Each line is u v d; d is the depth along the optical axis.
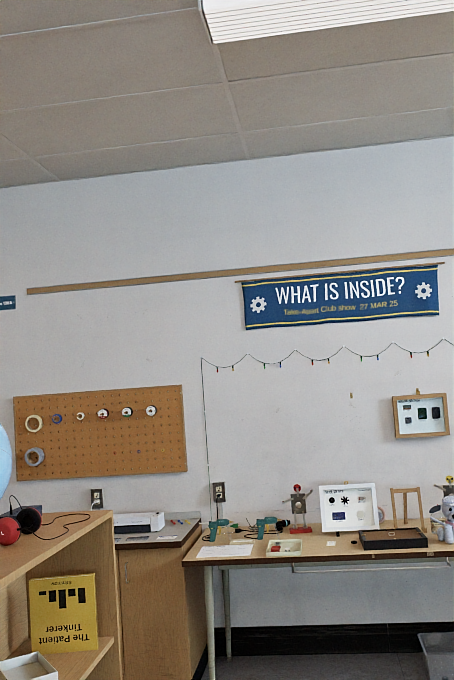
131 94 3.067
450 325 3.832
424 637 3.717
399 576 3.771
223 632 3.866
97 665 2.039
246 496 3.916
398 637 3.735
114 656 2.034
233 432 3.953
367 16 2.410
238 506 3.918
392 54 2.873
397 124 3.665
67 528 1.821
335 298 3.913
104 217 4.153
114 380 4.071
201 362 4.000
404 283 3.869
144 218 4.118
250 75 2.973
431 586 3.745
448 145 3.906
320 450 3.879
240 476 3.929
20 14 2.380
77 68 2.797
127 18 2.447
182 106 3.244
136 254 4.109
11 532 1.647
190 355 4.020
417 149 3.928
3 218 4.242
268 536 3.586
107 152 3.783
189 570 3.499
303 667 3.626
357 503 3.558
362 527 3.483
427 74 3.081
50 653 1.932
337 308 3.908
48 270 4.177
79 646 1.938
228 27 2.418
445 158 3.903
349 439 3.861
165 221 4.099
